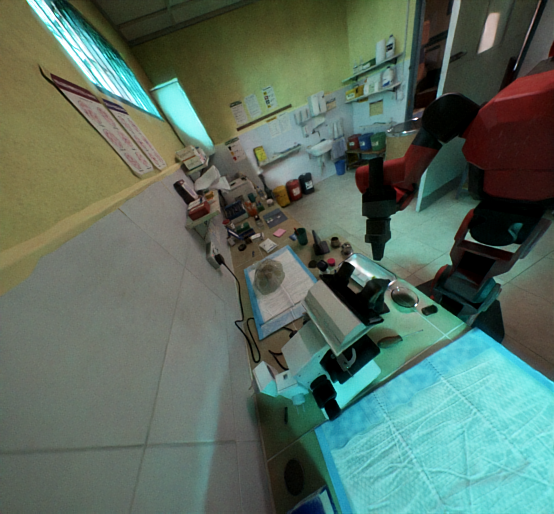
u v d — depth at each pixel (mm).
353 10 2447
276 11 2272
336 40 2668
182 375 331
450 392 398
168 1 1665
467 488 309
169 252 512
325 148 3094
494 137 399
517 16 1273
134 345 277
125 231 389
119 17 1619
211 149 1990
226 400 409
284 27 2377
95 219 331
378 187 415
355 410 428
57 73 477
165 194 709
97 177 410
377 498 330
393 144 1991
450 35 1141
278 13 2288
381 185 415
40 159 304
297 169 3485
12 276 192
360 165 3423
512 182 429
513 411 351
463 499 303
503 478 305
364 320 272
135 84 1367
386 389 437
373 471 354
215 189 1072
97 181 404
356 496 339
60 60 524
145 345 294
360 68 2638
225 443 342
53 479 152
